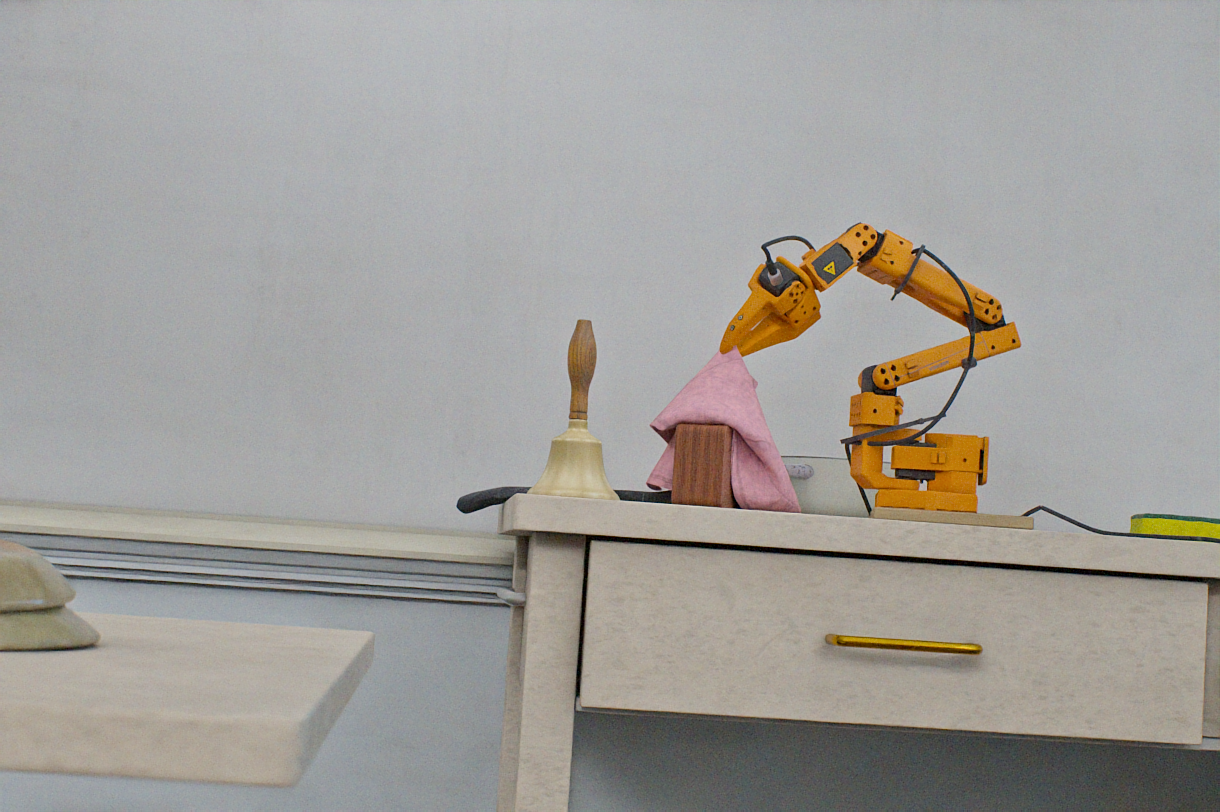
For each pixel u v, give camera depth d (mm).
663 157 2090
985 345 1696
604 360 2067
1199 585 1628
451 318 2056
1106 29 2146
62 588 705
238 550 1993
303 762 497
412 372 2048
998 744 2072
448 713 2023
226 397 2028
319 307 2044
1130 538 1611
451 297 2058
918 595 1606
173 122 2046
